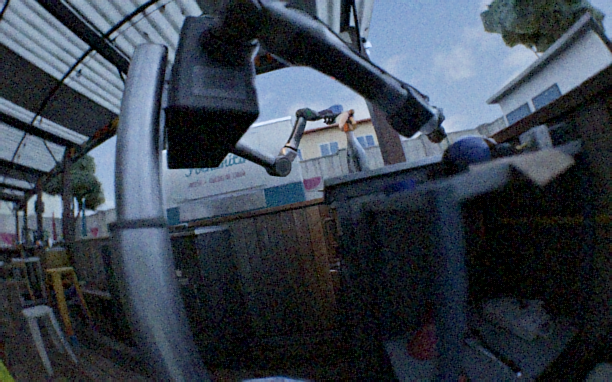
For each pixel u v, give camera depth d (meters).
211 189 3.717
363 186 0.532
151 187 0.327
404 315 0.479
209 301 0.991
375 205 0.375
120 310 1.040
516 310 0.248
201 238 1.096
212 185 3.726
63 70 1.070
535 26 2.454
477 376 0.179
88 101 1.723
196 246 1.032
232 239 1.496
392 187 0.335
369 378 0.446
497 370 0.161
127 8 0.968
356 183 0.535
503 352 0.190
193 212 3.673
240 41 0.356
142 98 0.336
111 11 0.902
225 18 0.310
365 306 0.486
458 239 0.150
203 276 1.015
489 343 0.240
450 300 0.143
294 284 1.403
